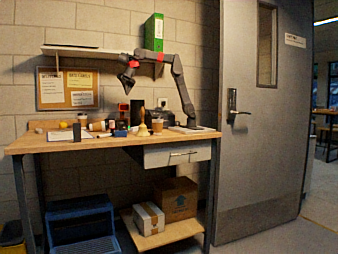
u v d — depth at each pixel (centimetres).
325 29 358.0
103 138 101.9
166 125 137.8
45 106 130.0
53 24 127.4
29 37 121.8
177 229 136.0
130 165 164.0
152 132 119.0
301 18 151.2
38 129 116.6
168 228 137.0
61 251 106.2
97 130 122.7
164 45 165.7
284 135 156.7
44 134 110.4
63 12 129.1
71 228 133.1
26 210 83.2
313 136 206.3
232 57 131.1
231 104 132.1
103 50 124.0
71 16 131.8
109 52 125.8
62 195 142.3
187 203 147.3
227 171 140.0
